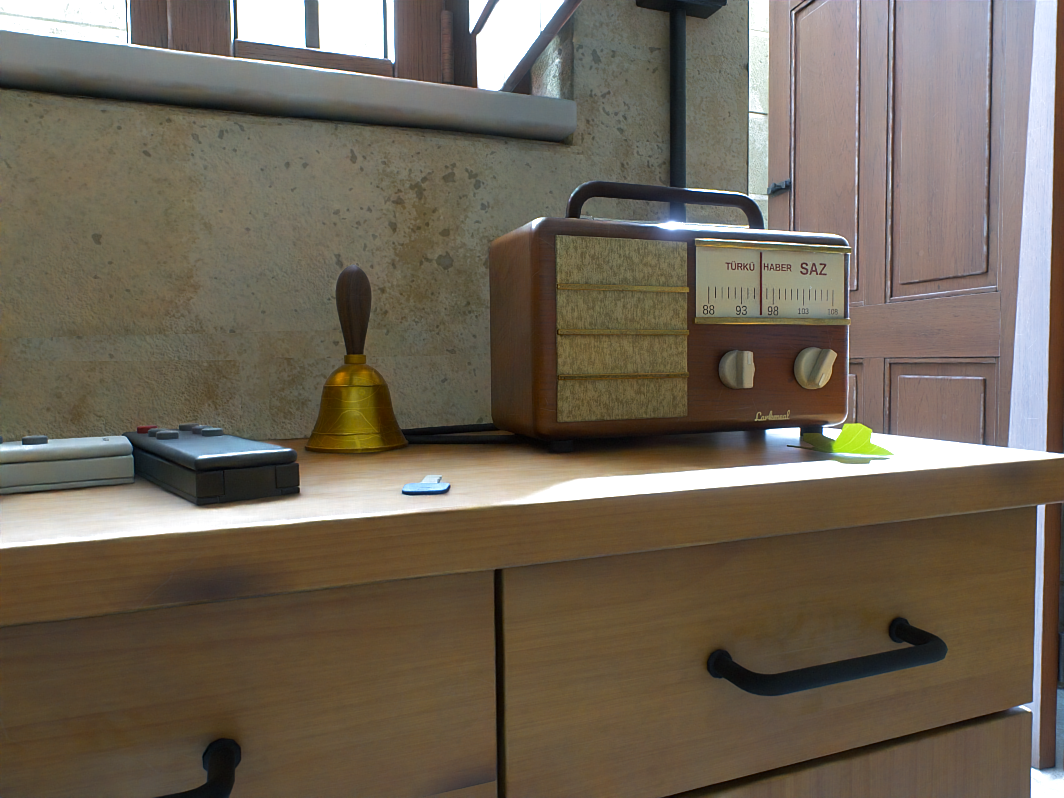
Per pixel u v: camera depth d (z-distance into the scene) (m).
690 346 0.532
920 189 1.812
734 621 0.404
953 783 0.470
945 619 0.461
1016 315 1.563
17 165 0.555
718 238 0.537
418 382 0.671
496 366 0.569
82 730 0.293
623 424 0.516
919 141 1.812
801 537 0.418
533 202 0.703
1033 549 0.487
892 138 1.902
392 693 0.337
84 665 0.293
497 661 0.365
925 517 0.426
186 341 0.602
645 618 0.384
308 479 0.407
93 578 0.275
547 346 0.494
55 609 0.271
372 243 0.651
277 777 0.321
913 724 0.455
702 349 0.536
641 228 0.516
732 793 0.408
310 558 0.302
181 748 0.307
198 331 0.605
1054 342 1.497
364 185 0.647
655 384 0.521
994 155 1.620
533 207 0.703
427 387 0.674
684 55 0.732
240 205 0.611
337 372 0.538
